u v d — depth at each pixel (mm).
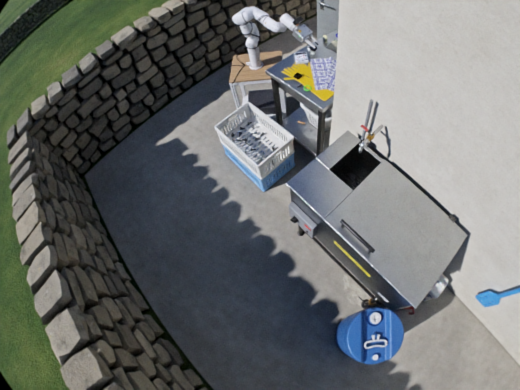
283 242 2419
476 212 1336
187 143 2990
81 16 5879
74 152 2729
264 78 2345
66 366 1056
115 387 1050
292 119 2707
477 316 1878
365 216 1534
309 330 2075
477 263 1557
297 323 2110
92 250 2048
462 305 1970
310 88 1970
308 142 2572
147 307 2232
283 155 2521
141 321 1917
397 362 1859
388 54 1197
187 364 2046
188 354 2052
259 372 1954
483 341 1776
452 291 2041
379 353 1408
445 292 2051
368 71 1391
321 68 2070
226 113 3119
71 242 1765
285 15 1738
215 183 2735
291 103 3090
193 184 2756
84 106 2487
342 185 1630
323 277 2254
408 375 1790
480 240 1421
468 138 1112
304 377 1904
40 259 1355
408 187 1581
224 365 1997
